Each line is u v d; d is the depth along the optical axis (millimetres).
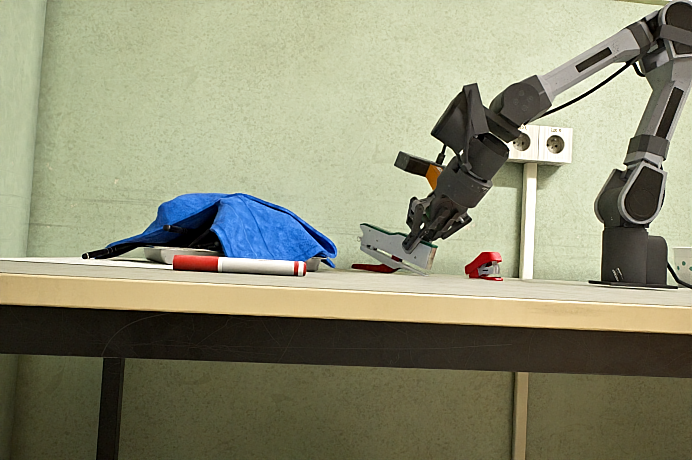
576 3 1278
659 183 861
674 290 913
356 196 1208
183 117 1176
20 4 1049
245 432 1166
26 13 1074
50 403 1128
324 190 1202
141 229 1159
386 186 1216
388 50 1228
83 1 1164
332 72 1213
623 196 858
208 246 808
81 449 1131
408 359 465
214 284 417
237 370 1169
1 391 1065
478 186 876
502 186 1243
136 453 1142
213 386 1162
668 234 1280
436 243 1223
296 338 456
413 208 905
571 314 445
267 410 1172
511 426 1225
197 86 1182
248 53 1196
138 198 1161
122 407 1142
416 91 1231
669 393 1266
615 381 1254
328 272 858
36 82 1133
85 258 801
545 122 1259
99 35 1165
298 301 423
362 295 428
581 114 1269
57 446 1126
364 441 1191
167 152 1170
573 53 1272
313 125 1204
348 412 1189
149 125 1169
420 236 944
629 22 1289
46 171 1144
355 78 1218
